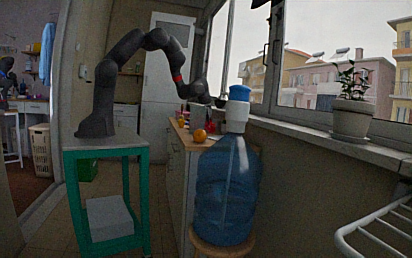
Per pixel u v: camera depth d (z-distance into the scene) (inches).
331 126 25.53
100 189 68.52
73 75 62.74
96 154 28.00
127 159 47.58
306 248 23.25
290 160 29.34
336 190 20.22
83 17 61.20
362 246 15.34
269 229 32.64
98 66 29.72
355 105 15.84
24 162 74.22
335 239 6.85
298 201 26.51
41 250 32.04
